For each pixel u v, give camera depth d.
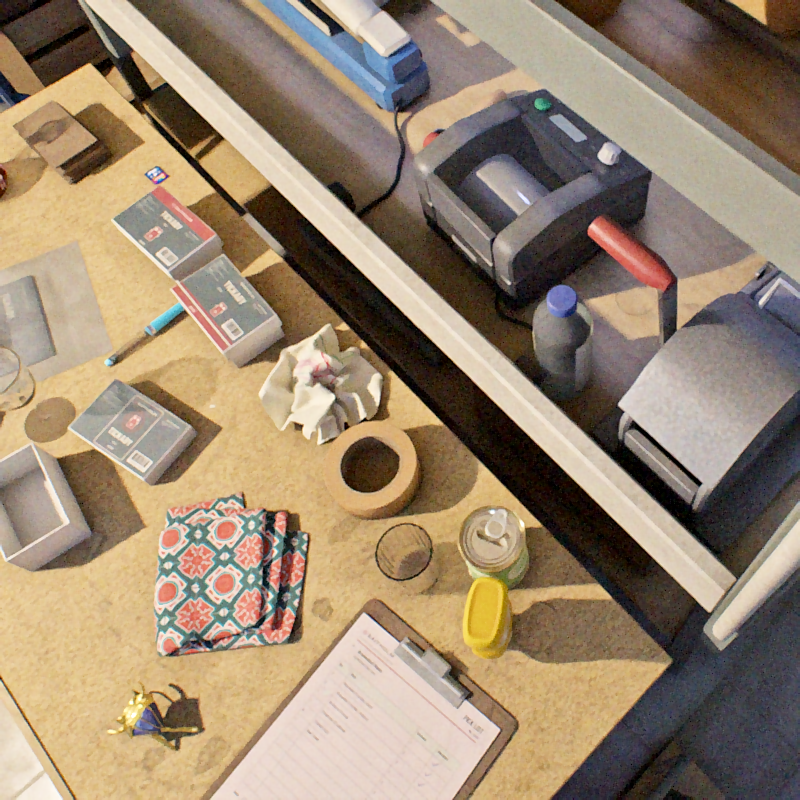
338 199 1.155
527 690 1.028
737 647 1.800
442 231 1.204
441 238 1.229
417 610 1.073
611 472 0.967
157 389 1.219
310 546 1.111
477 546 1.005
